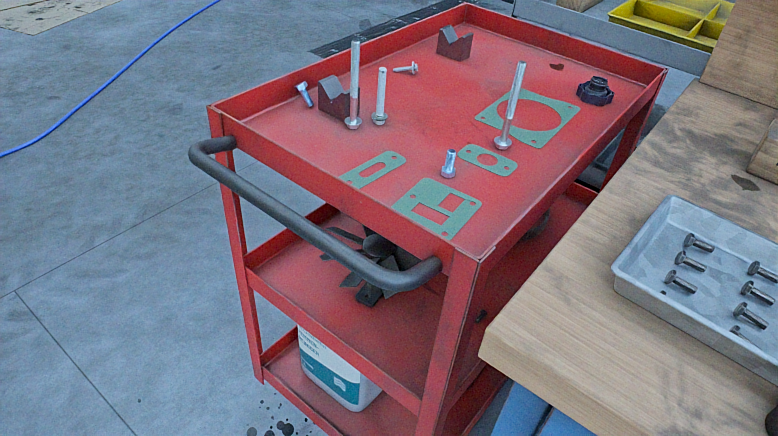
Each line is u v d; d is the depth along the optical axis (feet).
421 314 3.105
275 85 2.706
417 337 2.975
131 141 6.990
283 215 1.939
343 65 3.063
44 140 6.877
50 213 5.797
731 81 2.637
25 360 4.371
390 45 3.337
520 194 2.327
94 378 4.300
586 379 1.288
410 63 3.305
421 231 1.896
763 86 2.553
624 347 1.371
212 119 2.460
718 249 1.687
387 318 3.064
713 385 1.295
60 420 3.999
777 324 1.453
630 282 1.427
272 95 2.722
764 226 1.815
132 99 7.848
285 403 4.268
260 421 4.133
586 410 1.289
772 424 1.188
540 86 3.187
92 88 8.033
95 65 8.638
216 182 6.434
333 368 3.503
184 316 4.860
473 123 2.779
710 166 2.096
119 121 7.353
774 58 2.466
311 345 3.550
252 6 11.213
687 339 1.404
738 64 2.579
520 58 3.496
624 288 1.479
